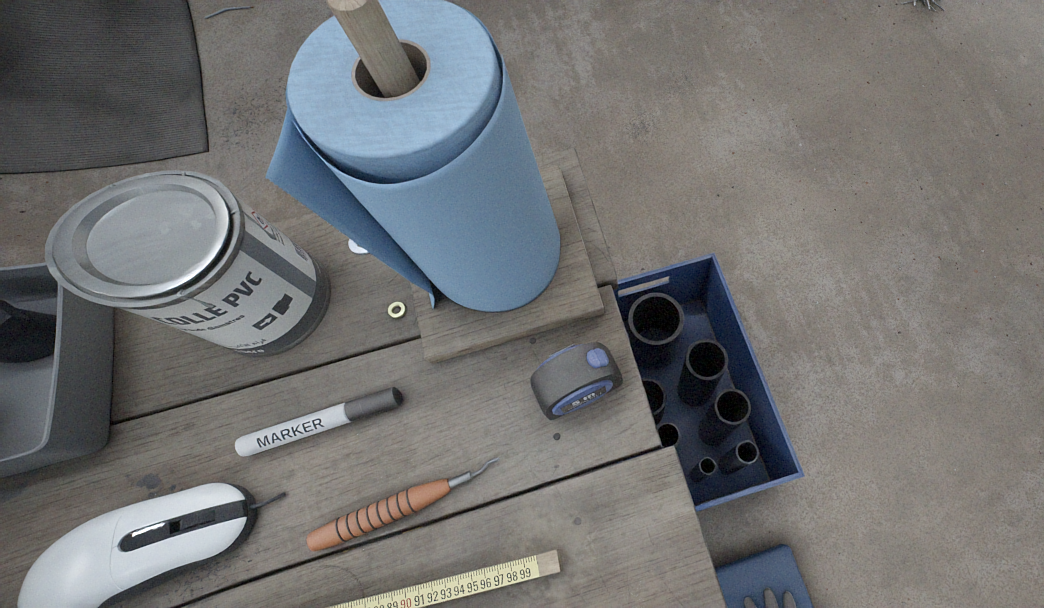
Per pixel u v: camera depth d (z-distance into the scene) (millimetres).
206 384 493
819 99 1237
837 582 907
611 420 480
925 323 1057
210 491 440
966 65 1267
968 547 923
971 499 949
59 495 465
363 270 530
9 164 1173
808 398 1009
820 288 1083
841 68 1266
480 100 296
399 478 465
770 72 1263
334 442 475
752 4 1333
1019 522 936
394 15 317
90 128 1208
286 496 460
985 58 1274
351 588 437
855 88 1247
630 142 1202
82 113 1219
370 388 491
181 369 498
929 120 1216
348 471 467
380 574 440
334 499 459
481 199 337
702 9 1329
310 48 309
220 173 1180
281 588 437
